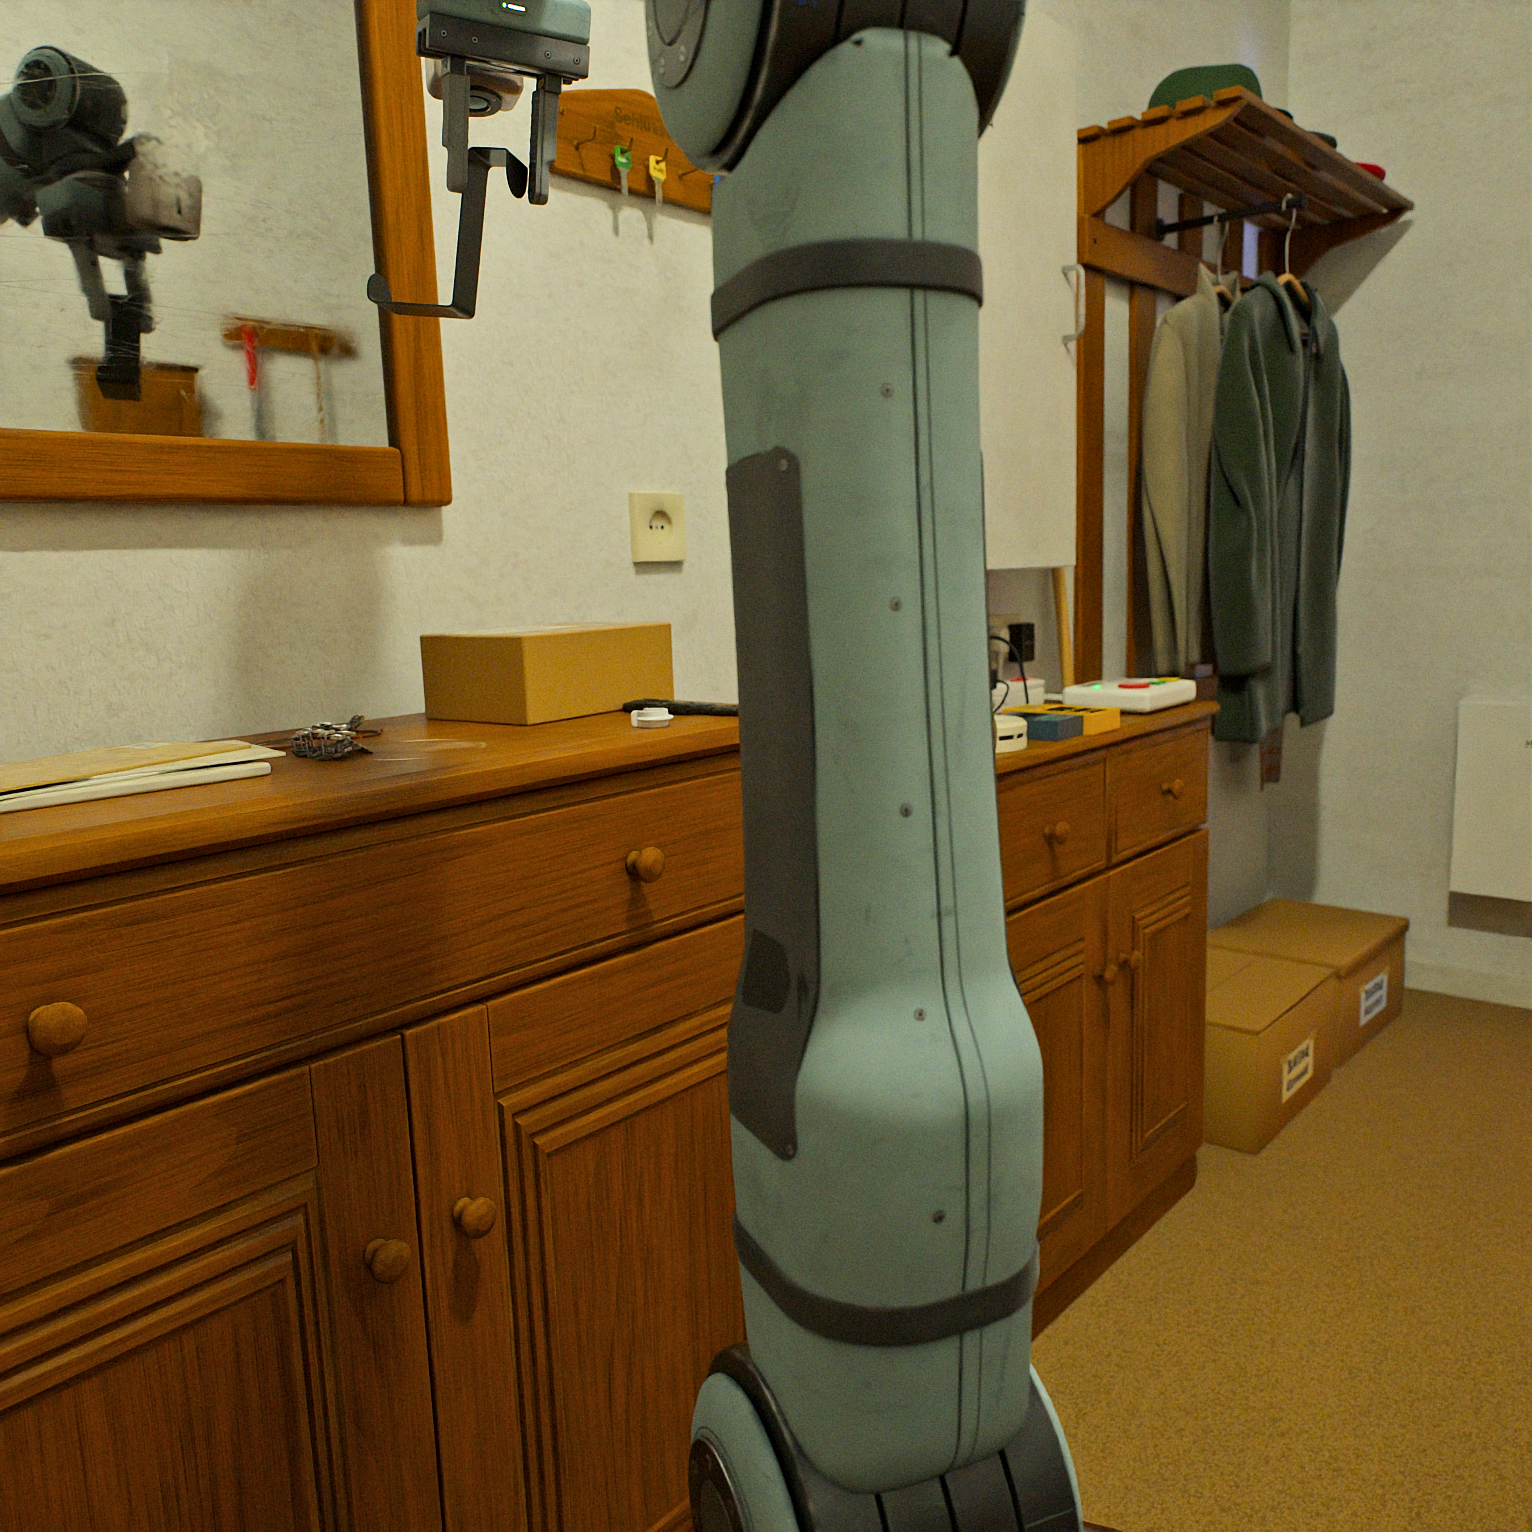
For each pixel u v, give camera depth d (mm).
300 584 1171
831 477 431
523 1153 972
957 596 446
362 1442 890
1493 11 2610
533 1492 1011
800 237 423
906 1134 438
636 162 1417
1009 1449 500
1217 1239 1923
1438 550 2816
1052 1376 1617
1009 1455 498
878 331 425
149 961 753
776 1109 463
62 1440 727
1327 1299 1761
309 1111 840
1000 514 1813
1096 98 2222
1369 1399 1553
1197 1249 1898
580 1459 1039
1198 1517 1374
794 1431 486
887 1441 464
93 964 729
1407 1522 1357
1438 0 2670
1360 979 2584
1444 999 2888
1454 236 2711
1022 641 2090
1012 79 1751
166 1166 770
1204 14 2524
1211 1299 1771
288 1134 829
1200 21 2513
